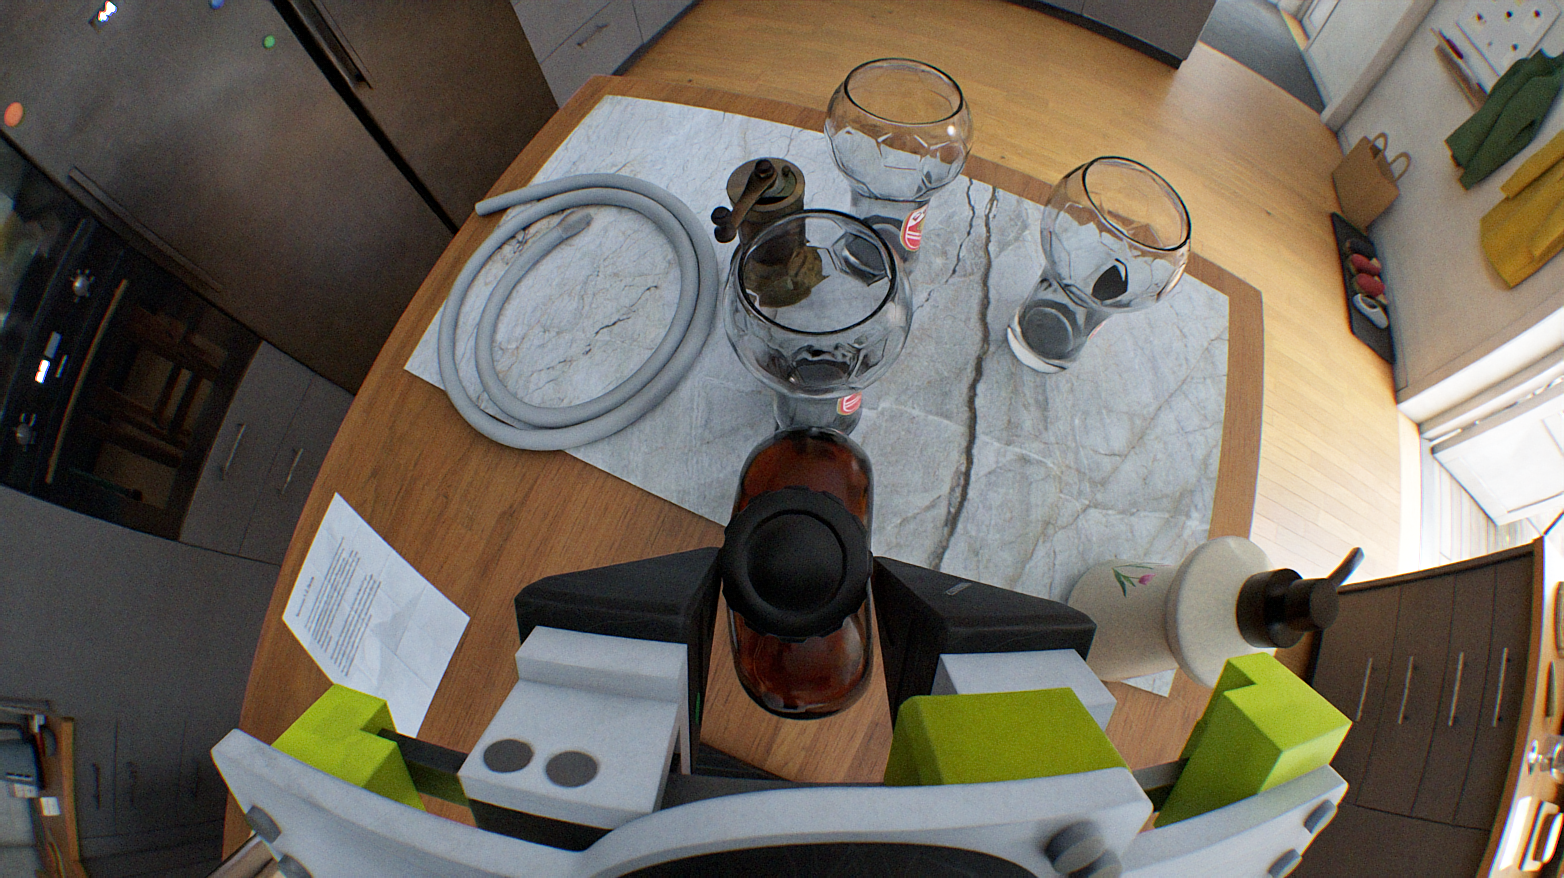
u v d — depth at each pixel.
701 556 0.117
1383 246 1.532
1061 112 1.821
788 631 0.104
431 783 0.060
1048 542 0.311
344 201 1.029
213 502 0.912
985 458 0.329
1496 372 0.862
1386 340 1.464
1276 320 1.507
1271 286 1.552
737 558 0.108
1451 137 0.841
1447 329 1.096
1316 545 1.260
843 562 0.107
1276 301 1.531
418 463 0.349
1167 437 0.327
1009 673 0.069
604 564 0.322
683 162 0.415
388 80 0.967
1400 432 1.344
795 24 2.049
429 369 0.369
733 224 0.256
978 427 0.335
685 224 0.380
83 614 0.495
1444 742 0.495
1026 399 0.339
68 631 0.441
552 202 0.395
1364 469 1.317
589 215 0.389
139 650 0.671
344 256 1.104
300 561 0.329
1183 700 0.276
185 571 0.836
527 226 0.405
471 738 0.290
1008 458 0.328
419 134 1.157
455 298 0.374
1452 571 0.653
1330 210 1.688
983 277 0.368
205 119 0.552
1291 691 0.056
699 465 0.336
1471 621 0.547
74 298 0.401
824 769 0.281
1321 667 1.034
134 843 0.504
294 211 0.895
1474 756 0.391
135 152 0.421
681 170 0.412
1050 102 1.841
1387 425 1.358
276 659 0.304
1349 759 0.771
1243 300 0.361
